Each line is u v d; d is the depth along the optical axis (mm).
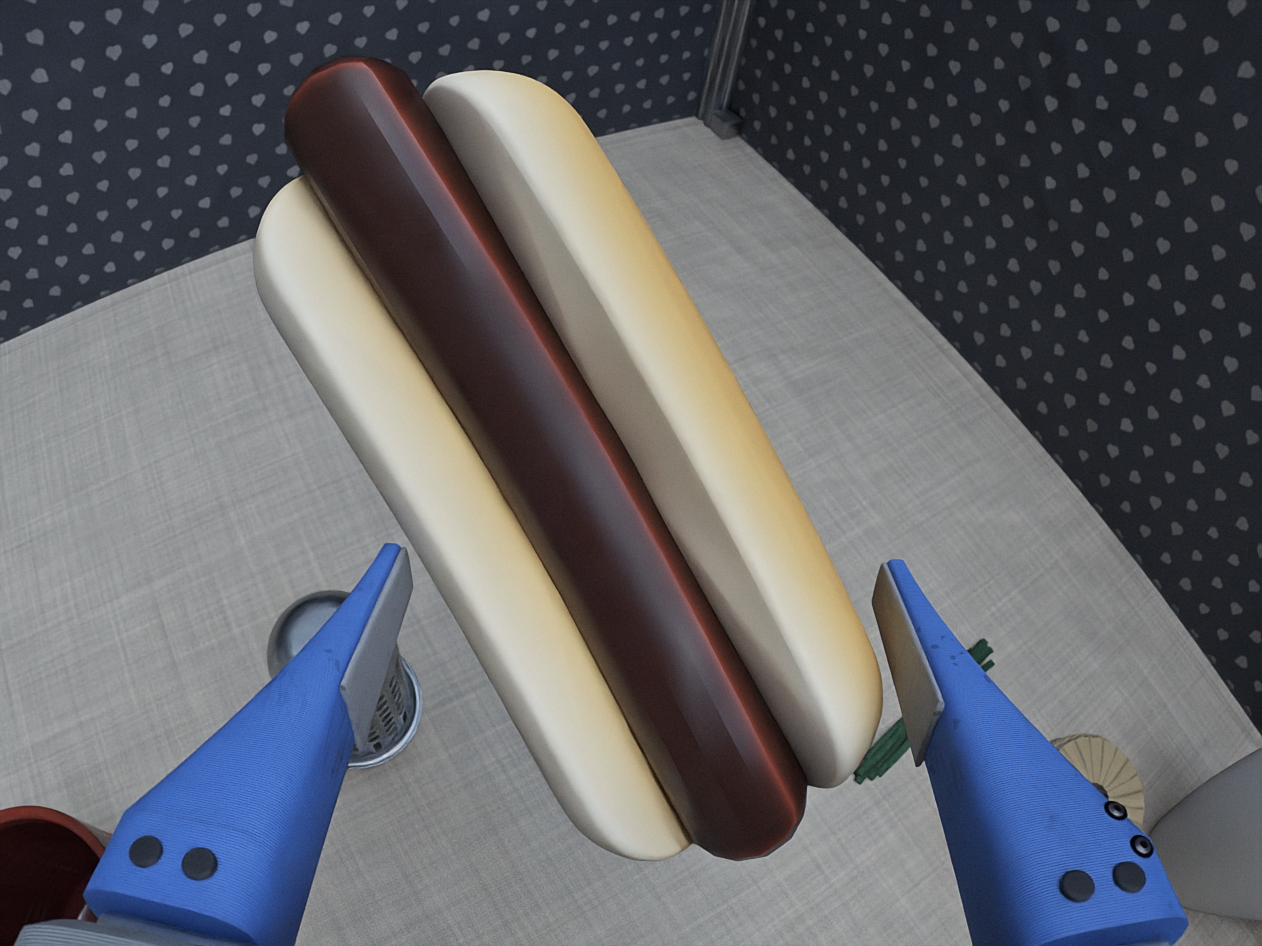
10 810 214
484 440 130
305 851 92
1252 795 281
